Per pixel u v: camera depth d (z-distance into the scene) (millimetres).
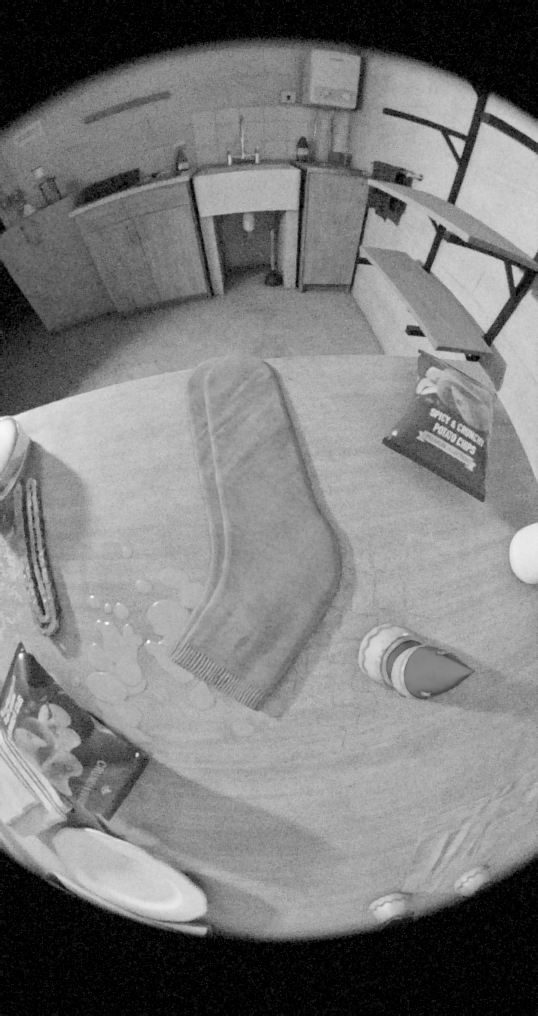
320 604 177
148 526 202
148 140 702
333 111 606
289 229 1232
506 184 287
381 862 84
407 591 182
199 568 191
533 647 155
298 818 115
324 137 822
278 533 194
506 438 230
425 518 202
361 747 140
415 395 204
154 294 1475
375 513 204
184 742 142
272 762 138
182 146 809
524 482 212
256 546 191
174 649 167
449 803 107
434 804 109
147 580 187
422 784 120
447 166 424
